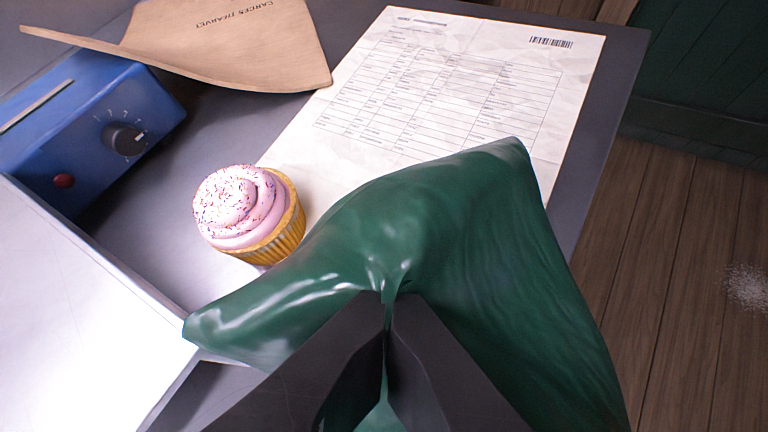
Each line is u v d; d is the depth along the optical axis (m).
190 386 0.177
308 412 0.060
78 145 0.222
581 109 0.233
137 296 0.131
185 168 0.263
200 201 0.170
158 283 0.213
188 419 0.169
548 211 0.198
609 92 0.237
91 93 0.224
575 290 0.146
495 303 0.131
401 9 0.330
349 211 0.135
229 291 0.202
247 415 0.059
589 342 0.132
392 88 0.273
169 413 0.172
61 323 0.139
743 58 0.897
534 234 0.151
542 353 0.123
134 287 0.133
